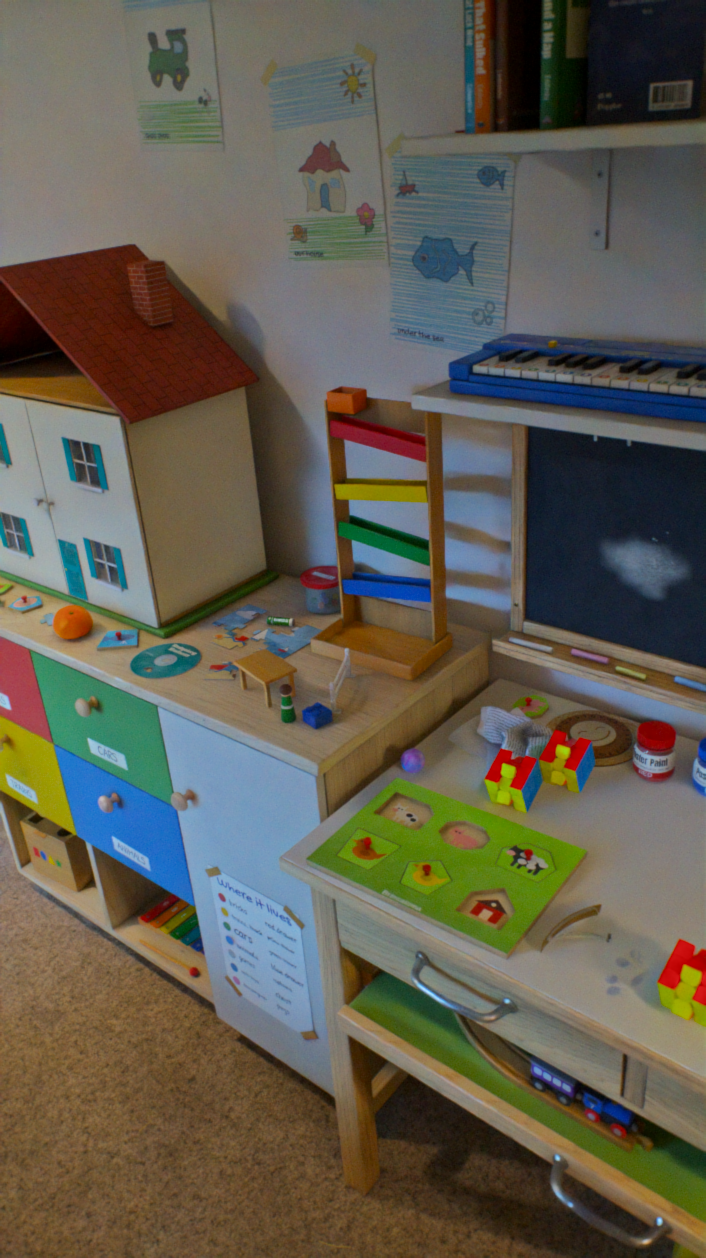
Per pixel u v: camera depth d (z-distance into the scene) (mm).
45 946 2181
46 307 1592
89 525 1728
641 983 1082
